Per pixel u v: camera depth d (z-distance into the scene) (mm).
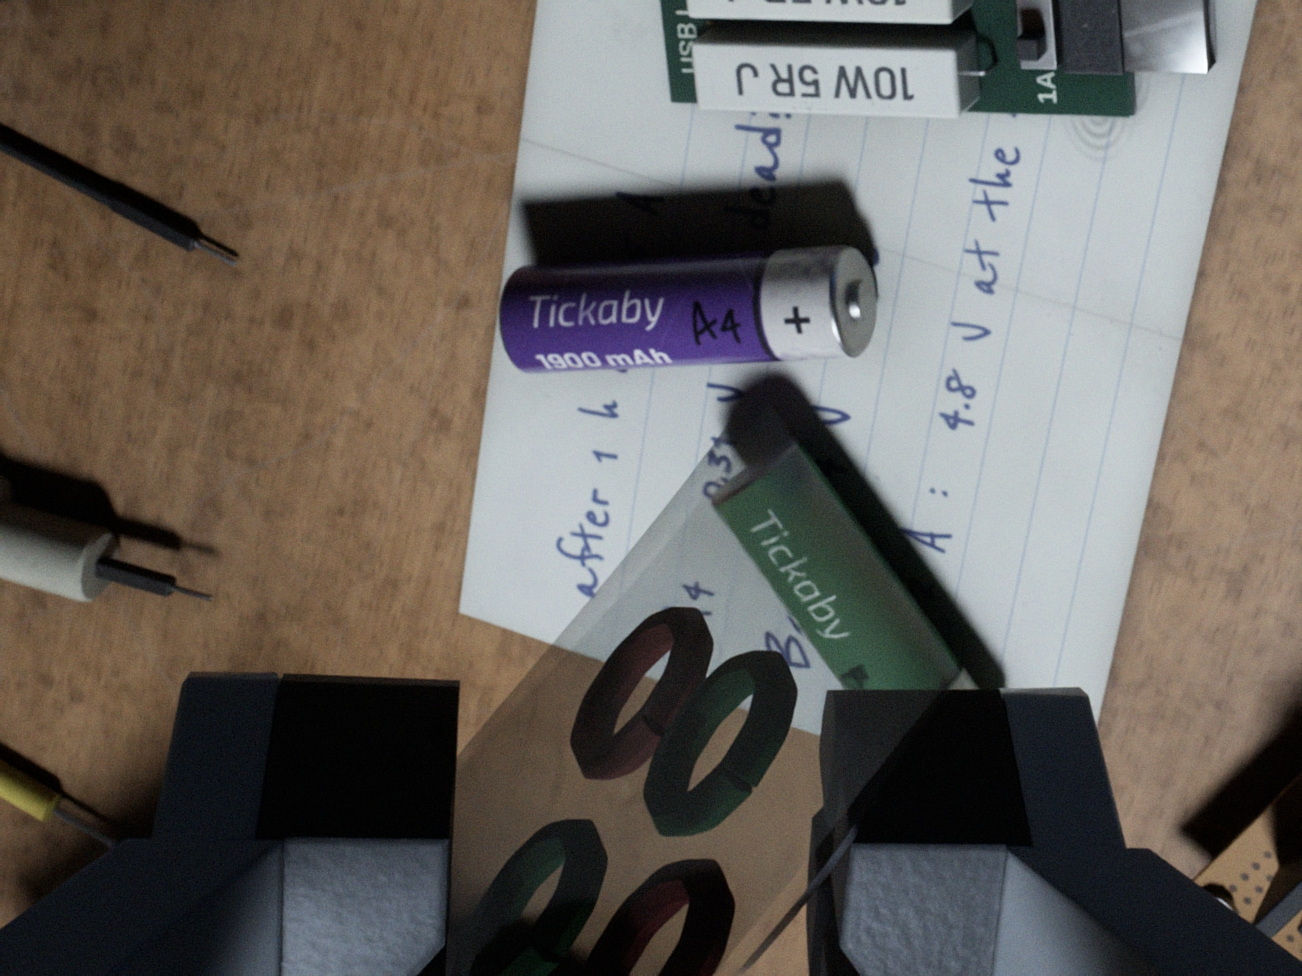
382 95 448
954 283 430
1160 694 443
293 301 463
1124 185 419
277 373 467
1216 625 437
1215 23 408
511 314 434
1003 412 434
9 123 467
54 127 465
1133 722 446
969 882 169
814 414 442
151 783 498
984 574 443
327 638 480
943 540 443
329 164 454
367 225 455
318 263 459
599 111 437
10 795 500
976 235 427
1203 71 405
